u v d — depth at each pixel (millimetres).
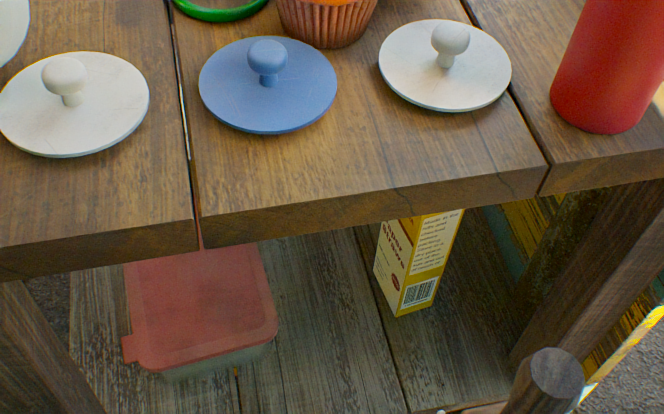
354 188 343
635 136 374
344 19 388
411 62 389
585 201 619
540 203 737
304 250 837
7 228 319
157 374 732
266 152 355
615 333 632
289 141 360
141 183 338
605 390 1231
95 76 370
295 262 826
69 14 415
